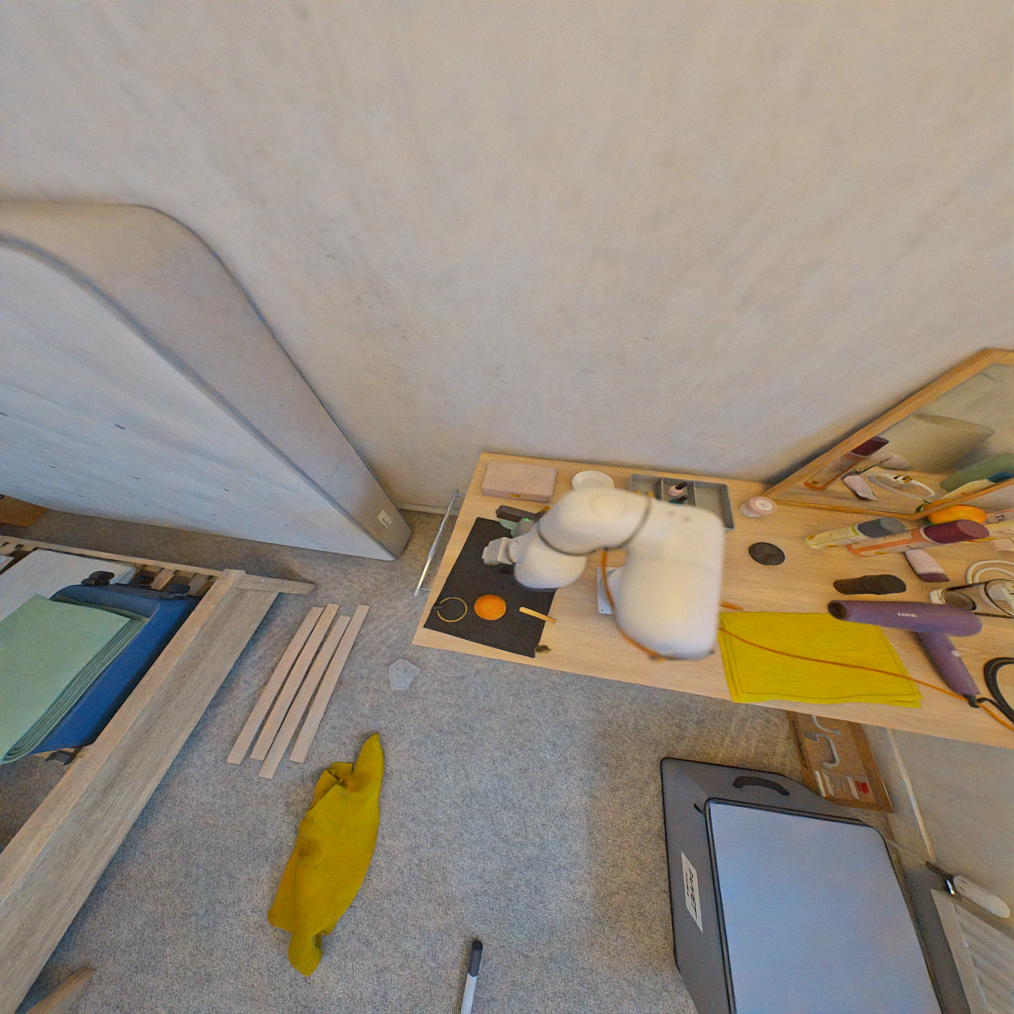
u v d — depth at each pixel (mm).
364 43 268
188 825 997
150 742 860
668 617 241
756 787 918
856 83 250
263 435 594
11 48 302
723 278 396
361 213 389
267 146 342
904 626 585
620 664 602
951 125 262
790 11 226
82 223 350
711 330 464
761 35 237
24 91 330
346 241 423
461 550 732
